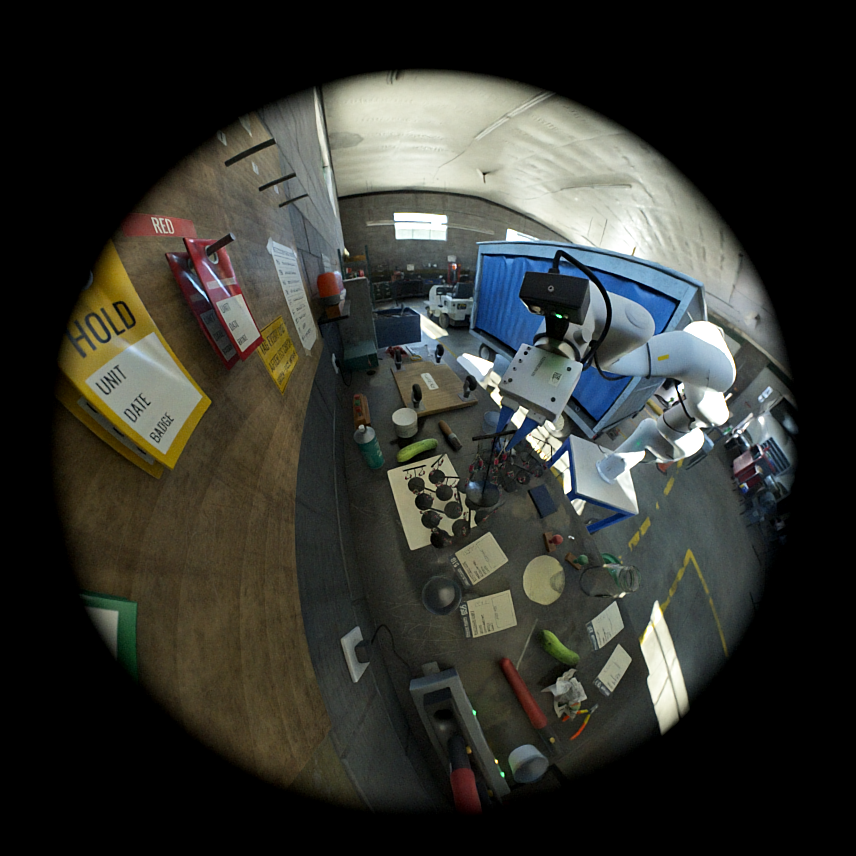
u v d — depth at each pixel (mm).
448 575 424
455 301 3302
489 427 693
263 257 173
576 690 146
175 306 54
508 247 1285
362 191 3018
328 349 754
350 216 3789
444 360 1121
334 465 534
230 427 134
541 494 542
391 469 633
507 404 230
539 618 324
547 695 175
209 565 70
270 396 222
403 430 683
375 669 229
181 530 59
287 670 75
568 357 177
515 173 1827
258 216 121
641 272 436
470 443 700
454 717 142
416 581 415
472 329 2629
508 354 2062
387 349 1213
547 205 3039
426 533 496
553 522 493
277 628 99
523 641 292
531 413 209
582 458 632
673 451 291
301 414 328
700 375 99
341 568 335
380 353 1210
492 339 2368
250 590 96
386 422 774
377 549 468
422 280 6309
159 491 50
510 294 1658
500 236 5450
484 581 408
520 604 357
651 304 498
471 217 4640
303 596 181
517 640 296
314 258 583
